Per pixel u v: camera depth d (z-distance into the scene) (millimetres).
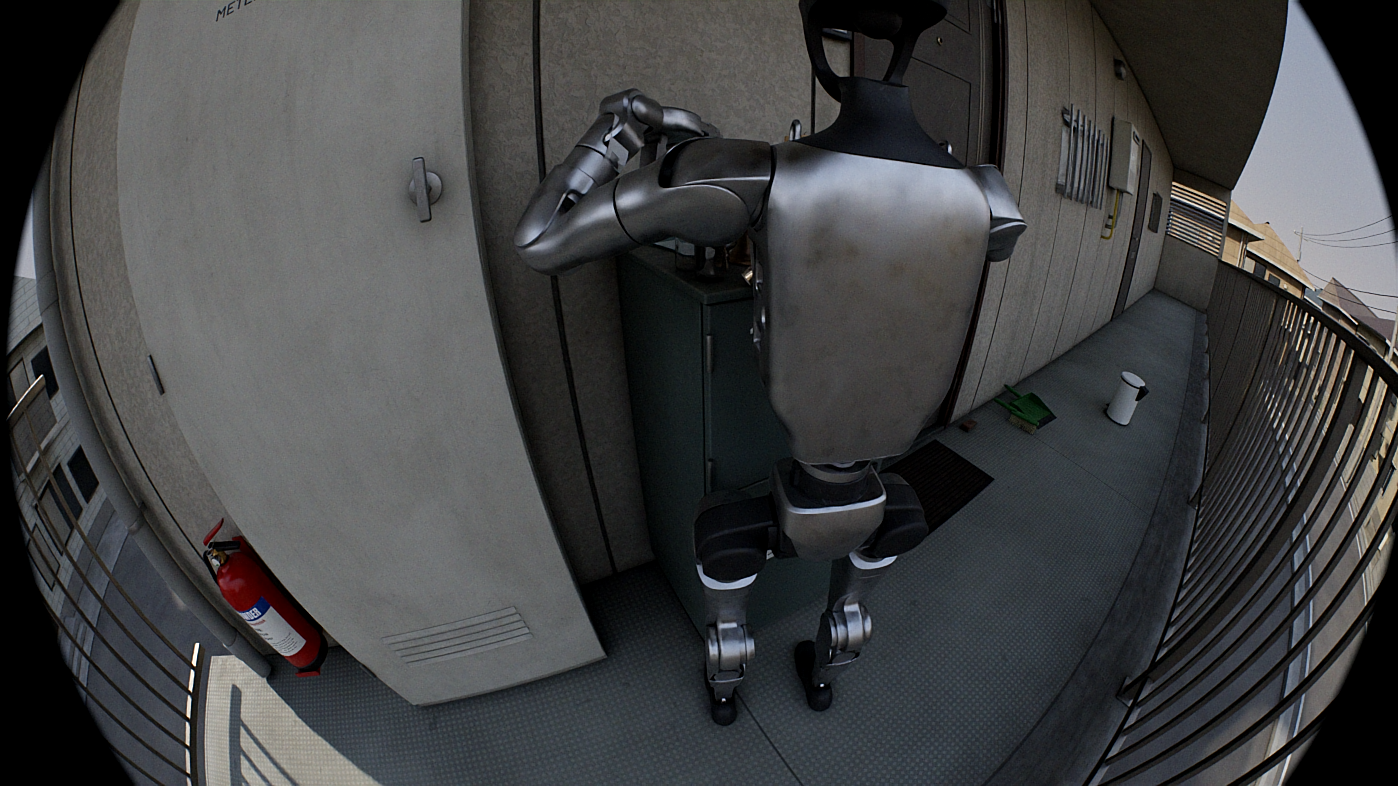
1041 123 1304
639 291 719
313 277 355
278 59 209
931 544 1276
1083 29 1213
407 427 494
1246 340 1079
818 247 297
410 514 544
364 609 559
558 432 926
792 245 301
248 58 180
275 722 512
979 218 293
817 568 970
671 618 1096
